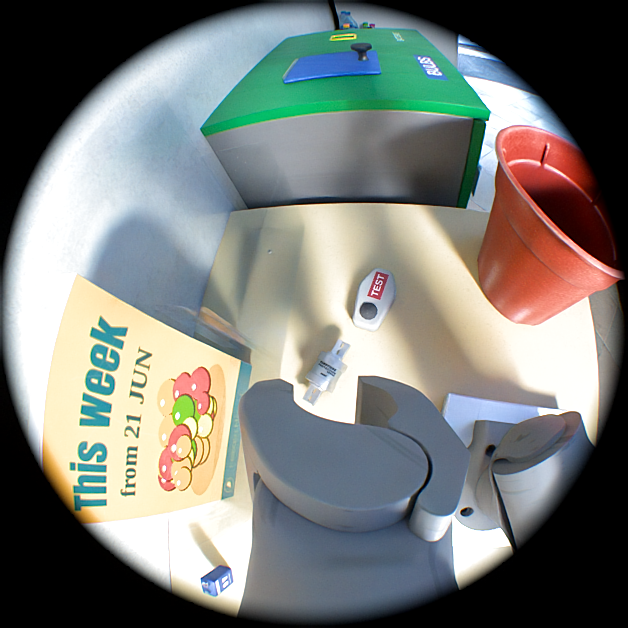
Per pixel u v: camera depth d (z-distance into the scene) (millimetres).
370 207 340
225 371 245
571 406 193
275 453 77
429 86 230
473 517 161
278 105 261
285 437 86
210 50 250
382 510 54
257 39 358
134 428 142
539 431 104
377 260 310
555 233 113
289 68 302
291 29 503
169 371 179
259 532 58
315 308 305
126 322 143
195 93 259
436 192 346
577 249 105
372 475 66
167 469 164
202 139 302
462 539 165
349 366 274
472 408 215
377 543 51
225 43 274
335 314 297
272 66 347
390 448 79
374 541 52
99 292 123
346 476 66
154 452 155
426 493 56
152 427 157
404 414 100
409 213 325
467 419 213
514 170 191
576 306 228
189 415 196
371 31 397
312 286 315
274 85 296
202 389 213
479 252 270
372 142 290
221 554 216
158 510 144
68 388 100
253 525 62
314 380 247
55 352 94
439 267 290
